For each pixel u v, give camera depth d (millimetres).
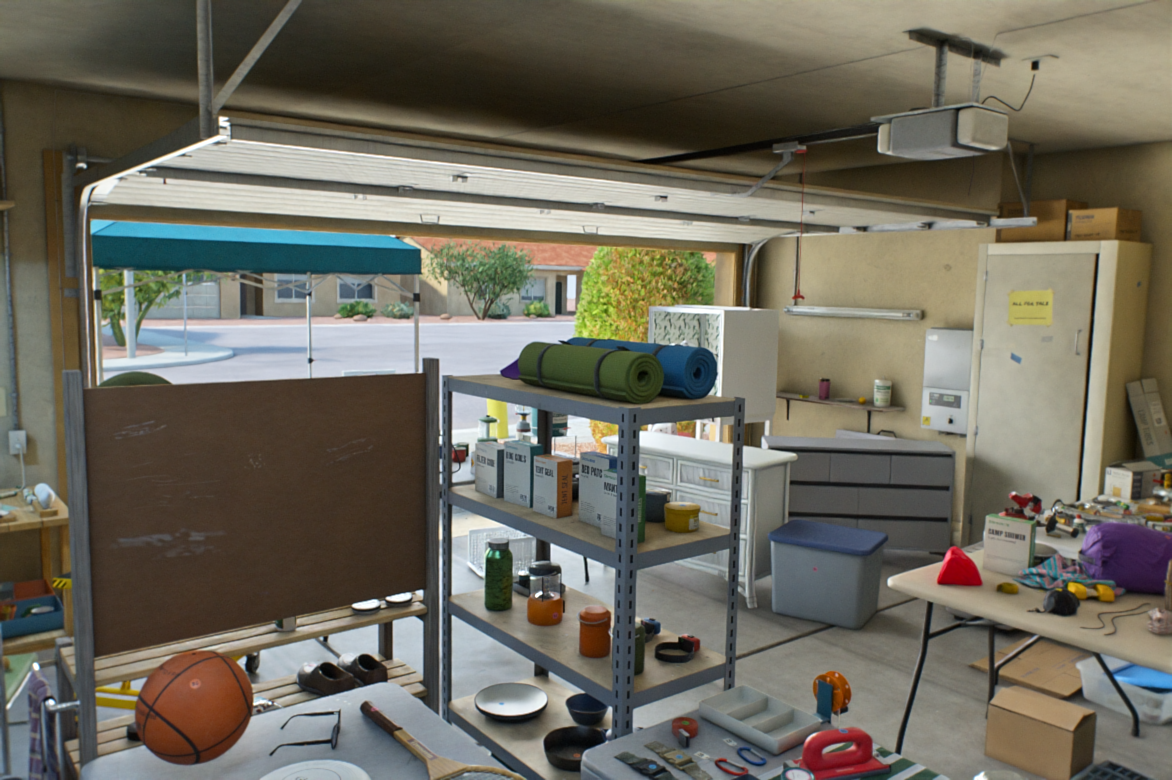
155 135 4947
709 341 7852
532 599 2733
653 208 5641
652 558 2277
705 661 2486
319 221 5545
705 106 4848
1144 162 5769
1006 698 3620
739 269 7809
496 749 2745
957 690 4231
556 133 5797
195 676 1941
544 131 5730
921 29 3355
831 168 7207
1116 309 5522
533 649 2558
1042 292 5812
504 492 2759
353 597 2461
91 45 3814
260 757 2075
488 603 2842
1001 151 6187
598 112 5072
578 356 2431
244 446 2244
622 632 2241
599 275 9578
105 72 4312
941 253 6592
